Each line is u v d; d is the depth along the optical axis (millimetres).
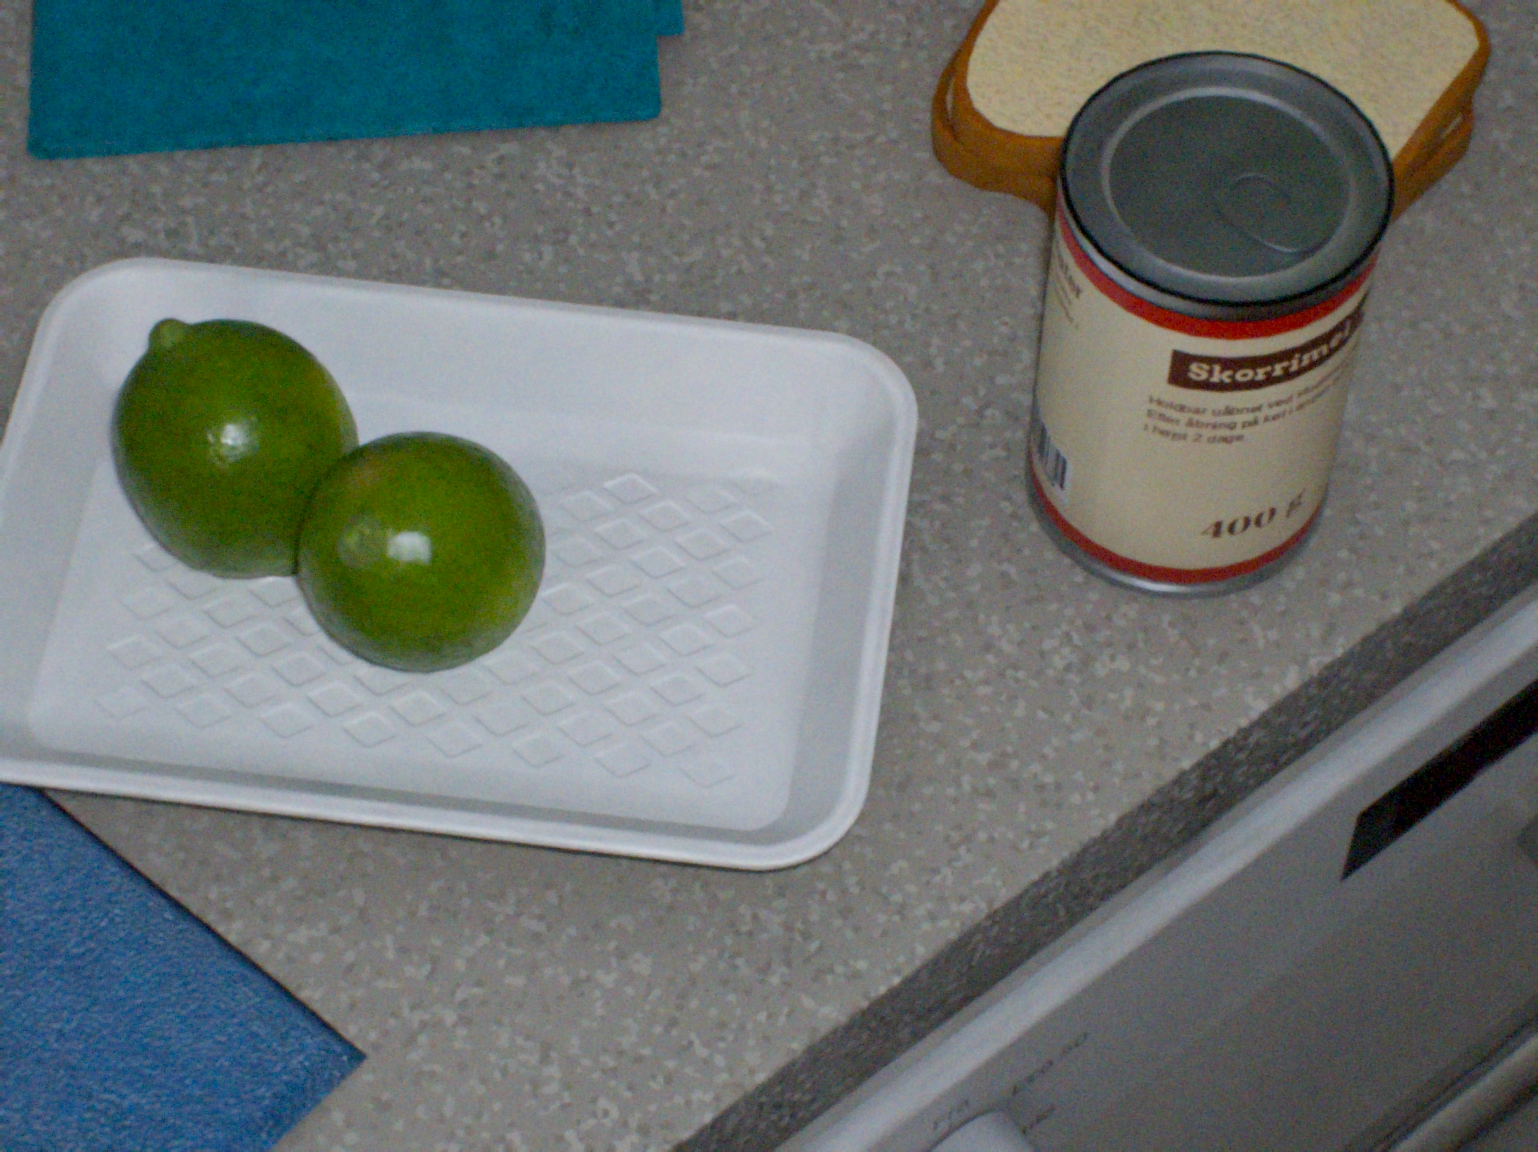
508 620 861
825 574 901
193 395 861
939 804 875
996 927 869
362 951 852
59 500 903
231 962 847
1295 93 855
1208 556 895
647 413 926
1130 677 896
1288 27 976
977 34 973
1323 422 872
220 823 870
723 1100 832
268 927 855
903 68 1001
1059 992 933
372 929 855
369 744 877
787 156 984
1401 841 1031
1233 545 893
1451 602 928
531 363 925
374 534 839
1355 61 970
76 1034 835
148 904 855
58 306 920
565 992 847
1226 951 993
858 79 999
